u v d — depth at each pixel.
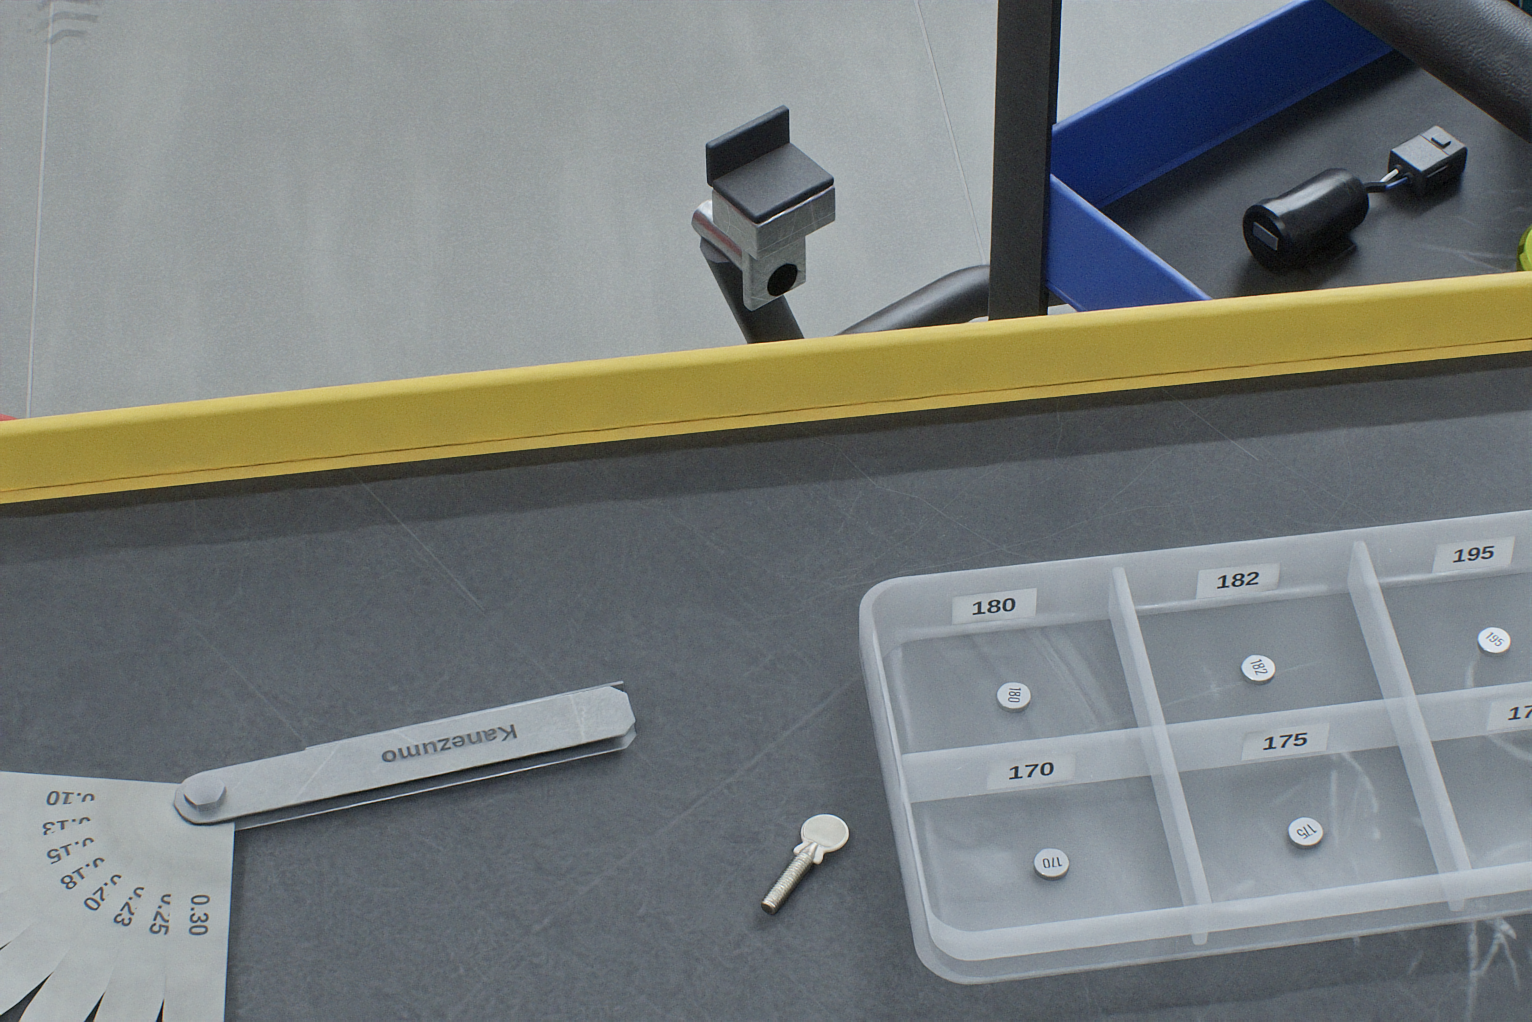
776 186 1.745
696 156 2.208
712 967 0.685
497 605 0.756
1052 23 1.244
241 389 2.064
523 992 0.681
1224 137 1.398
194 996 0.677
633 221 2.164
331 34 2.311
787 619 0.751
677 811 0.714
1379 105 1.411
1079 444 0.788
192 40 2.312
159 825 0.710
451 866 0.704
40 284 2.138
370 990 0.682
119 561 0.768
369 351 2.085
